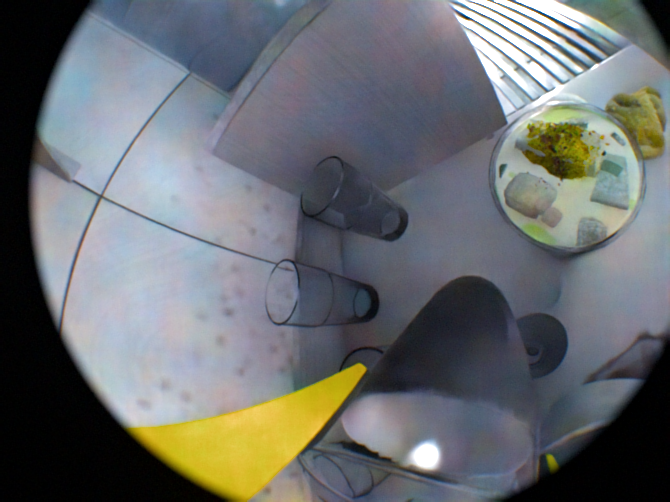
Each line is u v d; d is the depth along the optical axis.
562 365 0.120
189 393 0.128
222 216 0.256
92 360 0.072
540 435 0.076
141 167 0.189
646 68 0.121
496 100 0.226
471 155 0.279
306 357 0.235
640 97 0.122
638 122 0.124
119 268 0.135
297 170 0.300
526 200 0.104
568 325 0.134
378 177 0.326
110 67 0.166
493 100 0.226
